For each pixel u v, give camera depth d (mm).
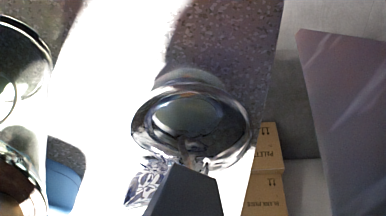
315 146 1902
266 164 1609
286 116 1736
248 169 392
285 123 1770
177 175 76
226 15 264
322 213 1769
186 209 73
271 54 289
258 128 348
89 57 285
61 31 267
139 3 255
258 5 258
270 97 1648
